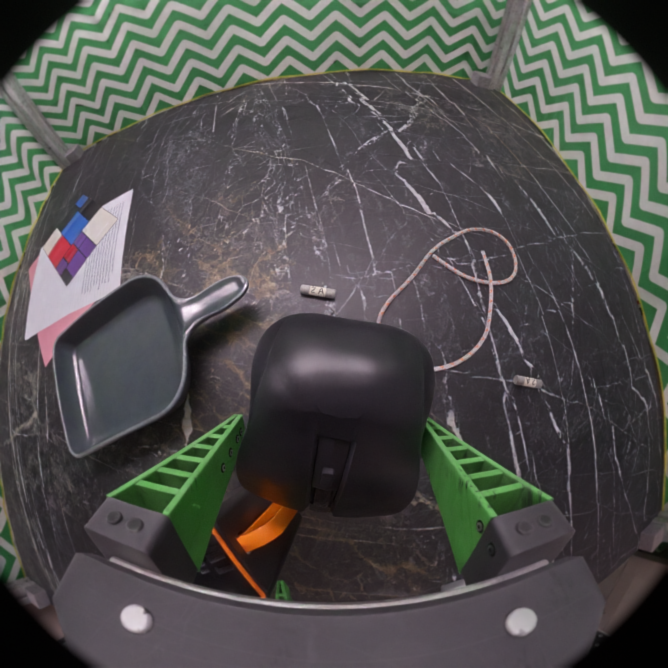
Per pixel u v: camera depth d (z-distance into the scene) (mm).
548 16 191
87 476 249
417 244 325
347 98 436
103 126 444
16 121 238
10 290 345
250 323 302
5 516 200
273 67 454
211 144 406
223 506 140
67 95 303
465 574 52
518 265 314
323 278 315
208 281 320
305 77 477
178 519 53
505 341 286
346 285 311
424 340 290
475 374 277
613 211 310
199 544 60
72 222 377
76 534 219
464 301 302
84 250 352
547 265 314
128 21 217
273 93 456
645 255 262
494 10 270
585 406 256
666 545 442
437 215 338
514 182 361
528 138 407
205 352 294
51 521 220
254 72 456
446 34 369
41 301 330
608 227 332
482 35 349
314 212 344
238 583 106
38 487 236
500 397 268
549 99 349
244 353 292
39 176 386
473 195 350
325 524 238
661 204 195
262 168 375
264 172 372
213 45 356
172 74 391
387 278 312
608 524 199
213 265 326
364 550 228
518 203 347
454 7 291
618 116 203
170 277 325
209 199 361
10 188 295
